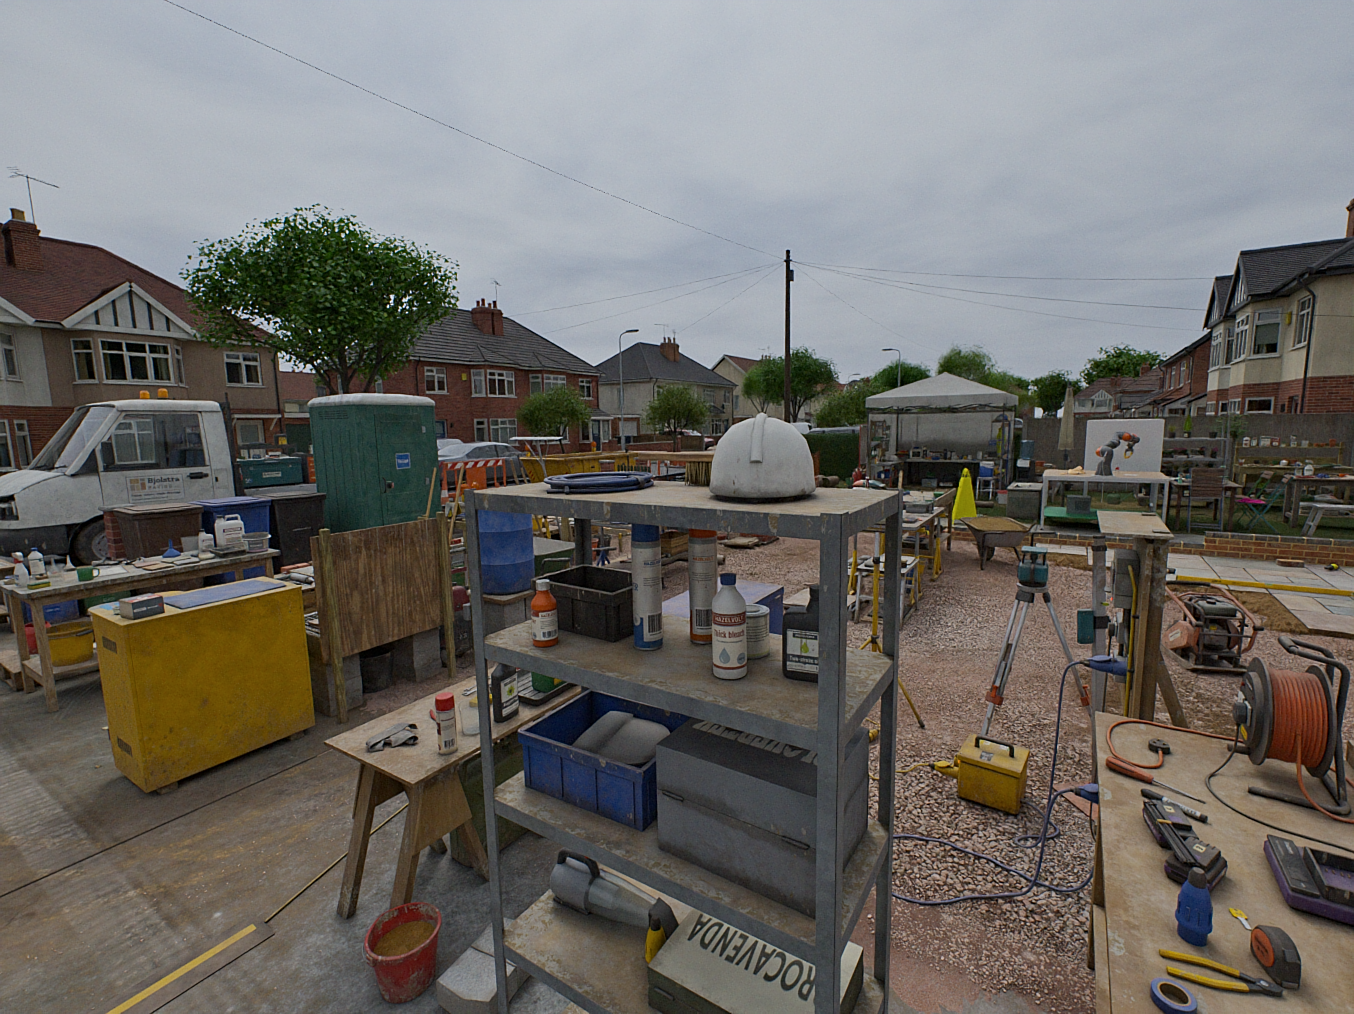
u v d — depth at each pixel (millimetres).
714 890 1198
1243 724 1657
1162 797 1517
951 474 16855
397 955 1963
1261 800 1526
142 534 6348
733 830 1202
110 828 2828
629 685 1225
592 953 1528
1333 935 1128
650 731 1577
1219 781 1609
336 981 2023
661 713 1646
